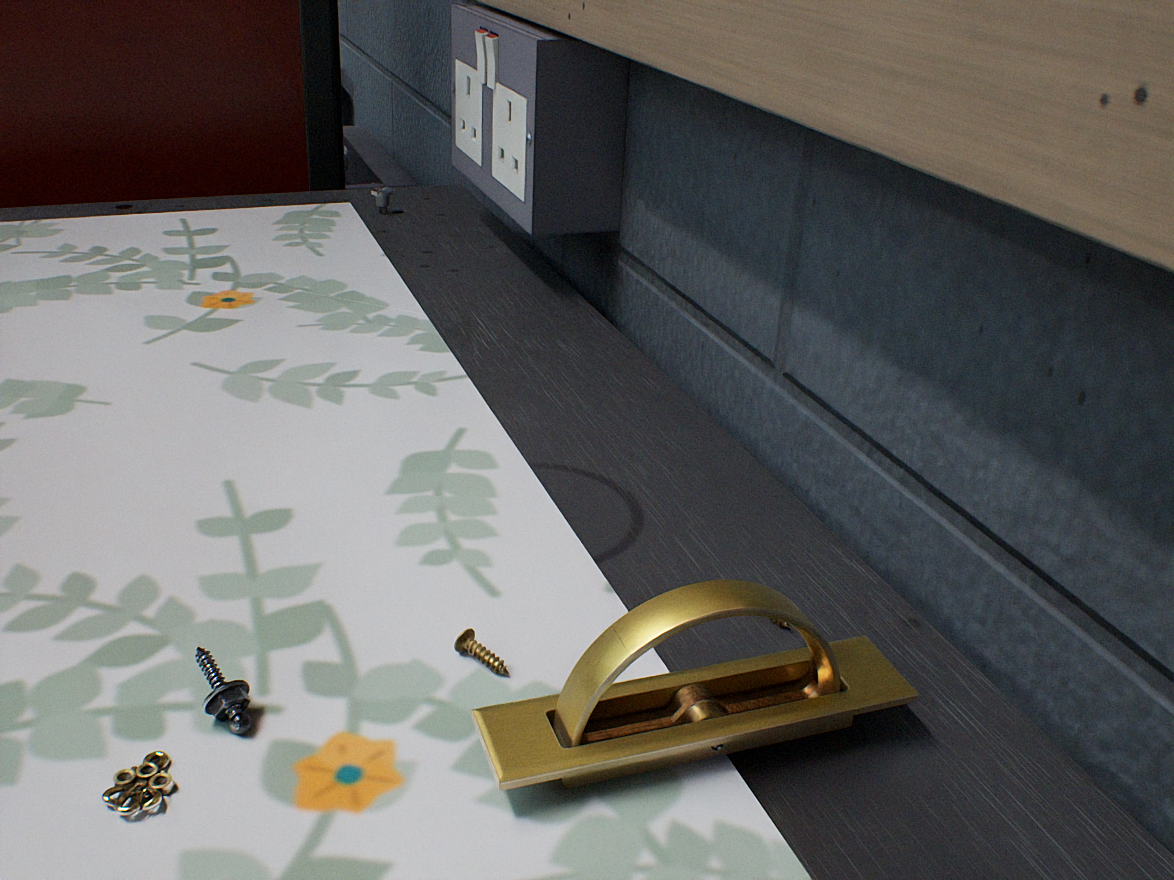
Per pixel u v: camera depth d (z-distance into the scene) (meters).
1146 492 0.249
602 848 0.222
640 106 0.483
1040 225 0.270
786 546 0.335
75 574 0.299
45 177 0.690
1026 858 0.228
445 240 0.601
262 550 0.314
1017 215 0.277
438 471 0.361
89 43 0.667
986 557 0.304
